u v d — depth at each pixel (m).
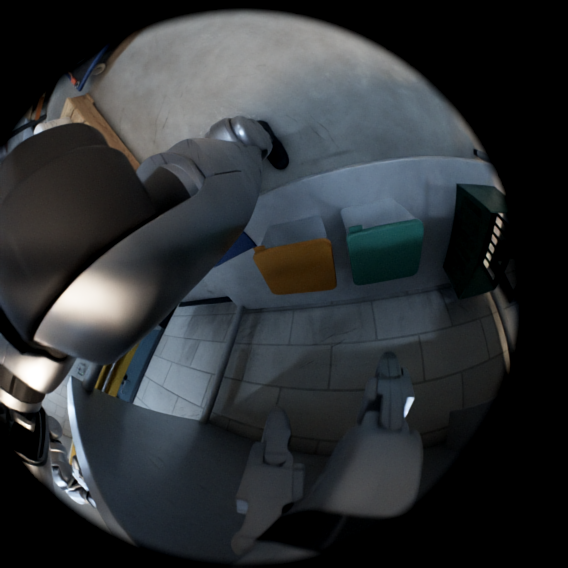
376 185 0.306
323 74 0.179
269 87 0.276
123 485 0.062
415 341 0.408
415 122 0.151
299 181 0.386
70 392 0.205
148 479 0.097
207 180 0.083
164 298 0.060
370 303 0.634
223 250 0.100
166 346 1.221
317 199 0.410
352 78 0.149
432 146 0.172
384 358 0.087
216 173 0.092
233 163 0.121
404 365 0.390
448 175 0.142
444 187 0.177
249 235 0.583
